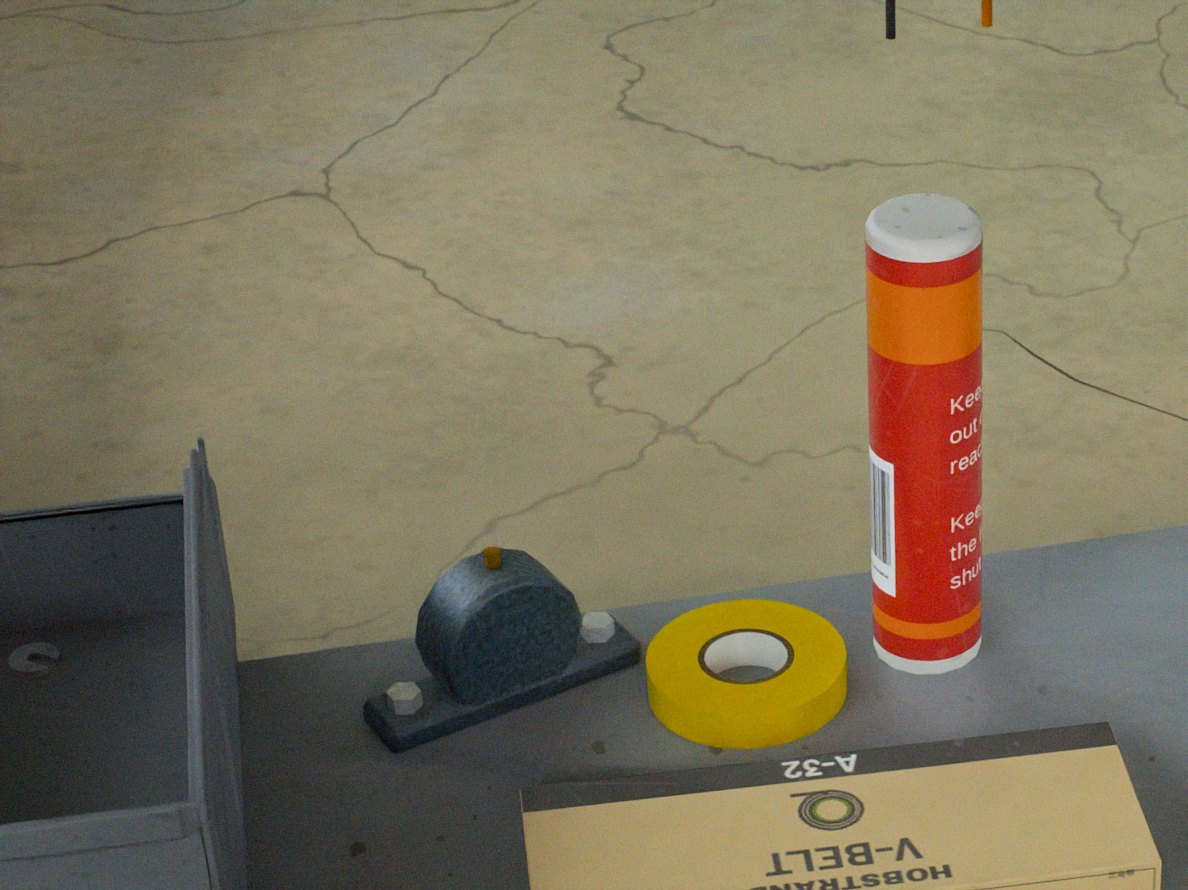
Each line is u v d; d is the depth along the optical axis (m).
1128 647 1.464
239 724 1.404
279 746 1.394
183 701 1.412
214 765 1.194
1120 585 1.509
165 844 1.123
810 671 1.414
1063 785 1.325
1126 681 1.441
